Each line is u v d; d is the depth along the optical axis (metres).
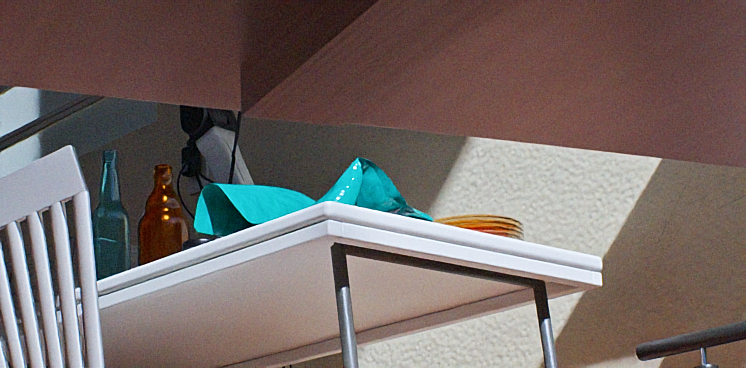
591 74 0.610
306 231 2.192
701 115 0.666
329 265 2.423
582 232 2.815
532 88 0.622
